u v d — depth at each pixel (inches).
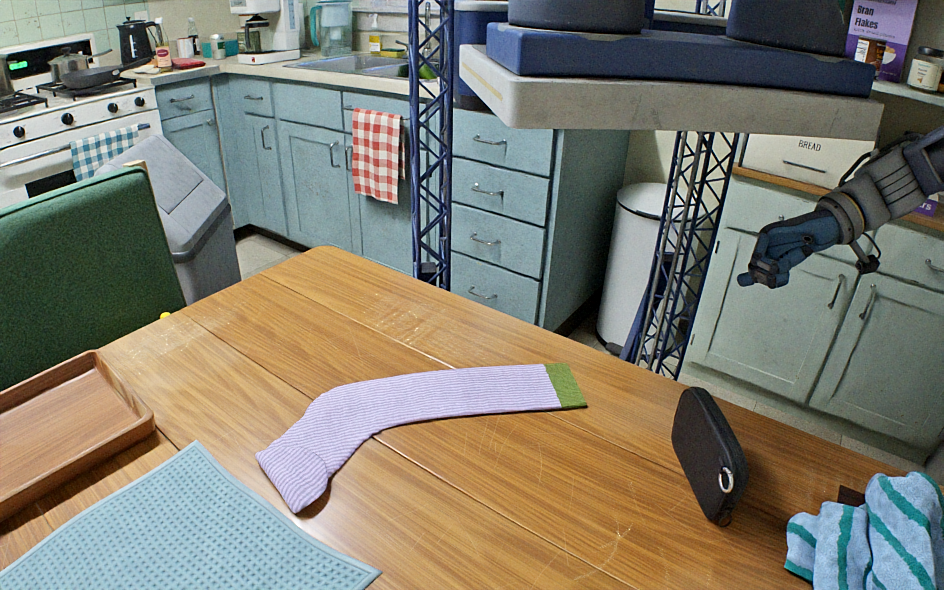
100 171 47.40
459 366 29.25
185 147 92.93
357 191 81.50
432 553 19.49
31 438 22.98
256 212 106.85
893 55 50.02
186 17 106.05
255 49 96.05
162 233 41.74
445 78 32.15
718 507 19.48
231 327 32.12
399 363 29.43
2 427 23.41
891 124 56.01
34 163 70.42
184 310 33.66
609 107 19.80
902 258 50.83
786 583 17.73
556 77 19.66
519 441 24.54
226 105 97.18
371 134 74.53
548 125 19.89
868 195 22.04
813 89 21.07
